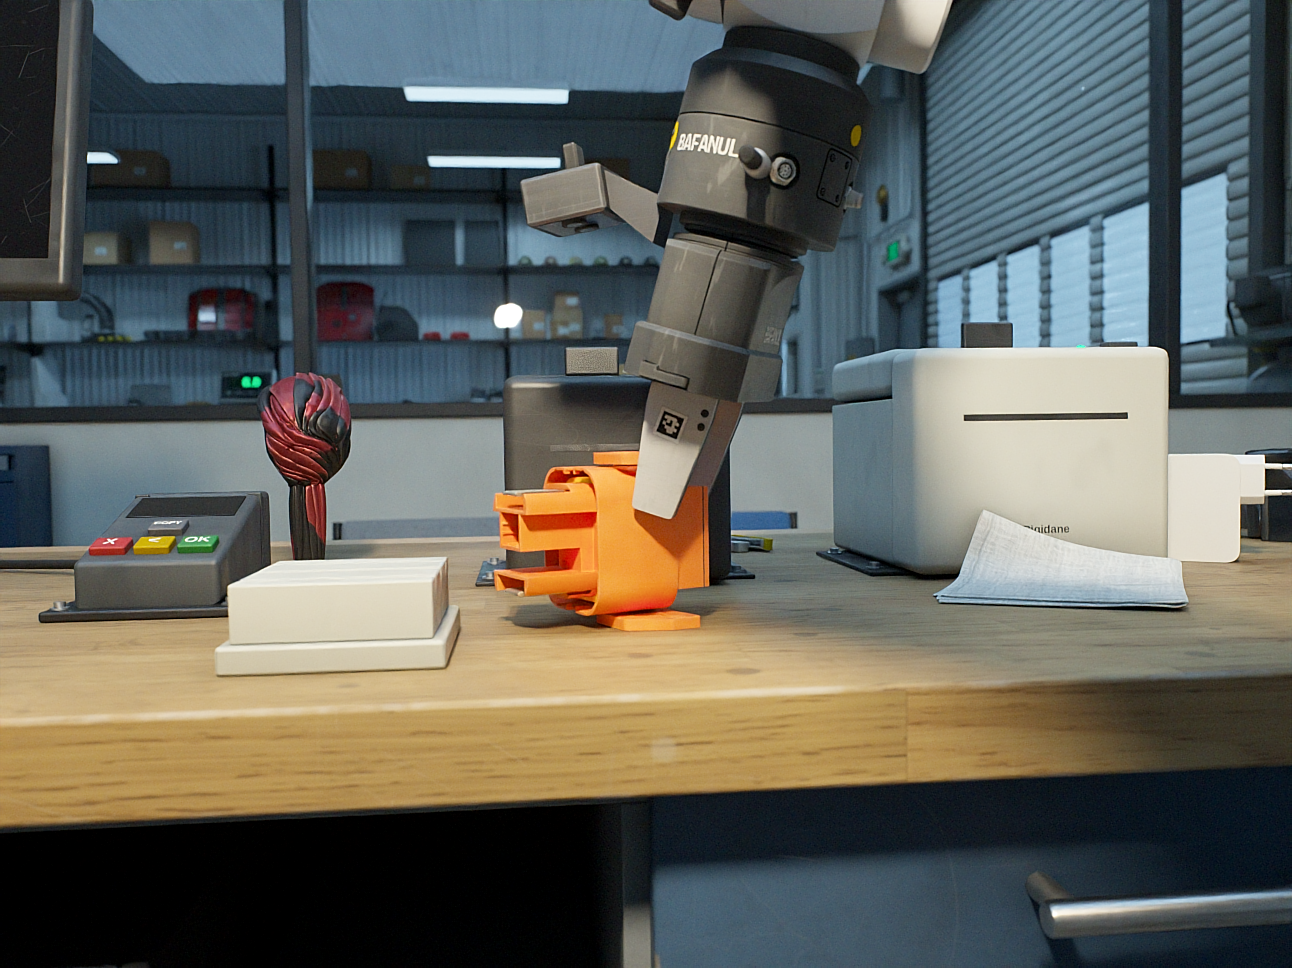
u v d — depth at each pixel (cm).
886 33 50.0
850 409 84.0
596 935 66.2
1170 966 46.3
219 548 62.0
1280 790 46.5
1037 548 69.5
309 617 44.9
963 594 61.7
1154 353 71.6
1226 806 46.3
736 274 49.7
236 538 64.3
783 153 49.2
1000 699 41.7
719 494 69.4
